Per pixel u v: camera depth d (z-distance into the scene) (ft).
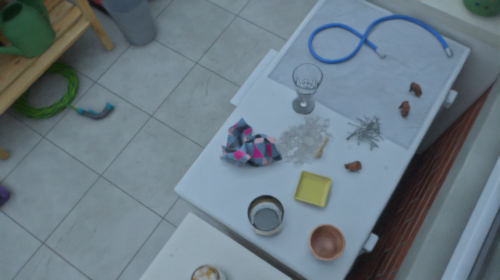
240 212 2.975
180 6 7.410
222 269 2.660
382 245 4.408
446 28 3.524
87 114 6.475
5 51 5.733
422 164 5.021
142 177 6.124
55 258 5.693
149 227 5.819
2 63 6.076
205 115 6.503
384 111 3.256
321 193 2.992
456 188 2.825
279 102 3.326
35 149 6.372
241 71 6.809
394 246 3.769
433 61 3.426
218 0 7.434
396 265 3.269
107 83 6.809
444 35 3.601
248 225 2.935
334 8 3.687
